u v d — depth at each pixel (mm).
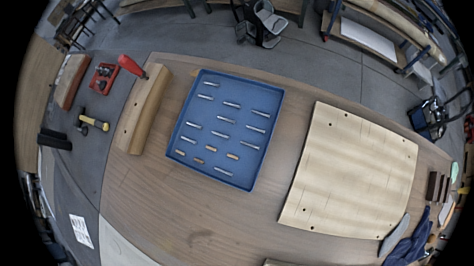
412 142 338
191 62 496
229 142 423
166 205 408
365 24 1411
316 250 336
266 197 387
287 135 413
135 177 436
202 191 407
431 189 276
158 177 428
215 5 1680
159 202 412
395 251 267
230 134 427
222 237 374
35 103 540
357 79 1281
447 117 688
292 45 1423
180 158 429
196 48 1540
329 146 377
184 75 488
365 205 329
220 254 362
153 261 368
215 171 412
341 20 1257
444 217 209
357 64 1312
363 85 1262
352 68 1309
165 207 407
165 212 404
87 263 363
